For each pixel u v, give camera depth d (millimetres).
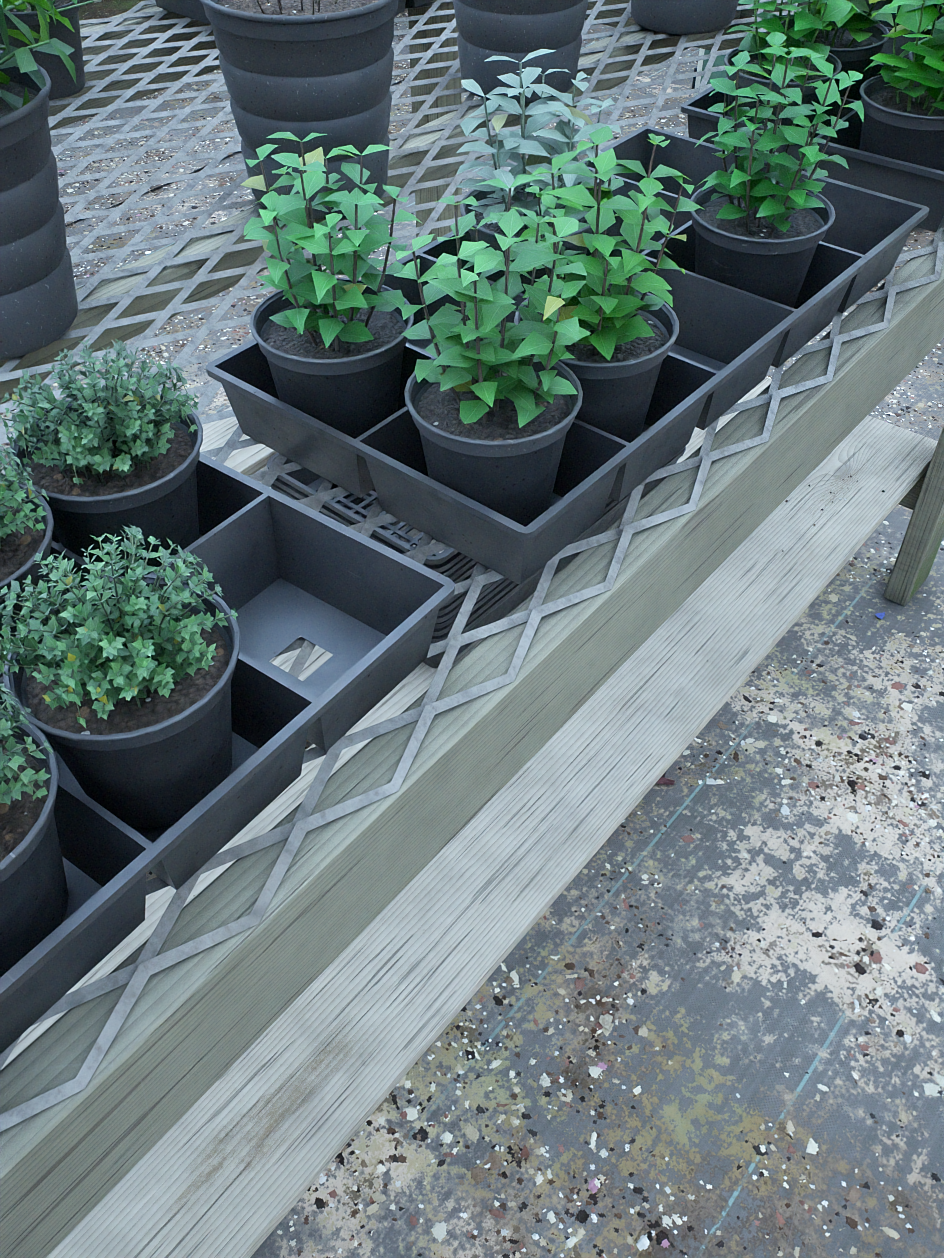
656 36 1401
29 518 571
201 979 520
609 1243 1178
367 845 590
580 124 779
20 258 833
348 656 655
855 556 1936
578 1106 1276
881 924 1438
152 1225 962
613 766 1304
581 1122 1264
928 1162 1236
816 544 1580
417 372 658
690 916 1446
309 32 923
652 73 3540
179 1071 539
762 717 1681
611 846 1520
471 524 689
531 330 639
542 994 1371
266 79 958
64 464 619
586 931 1431
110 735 493
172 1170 992
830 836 1532
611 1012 1355
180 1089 548
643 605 758
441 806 643
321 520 656
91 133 3213
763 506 870
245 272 991
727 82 807
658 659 1424
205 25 1538
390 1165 1232
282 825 580
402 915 1167
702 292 862
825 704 1699
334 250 664
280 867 558
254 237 673
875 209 961
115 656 498
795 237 821
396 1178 1223
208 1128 1017
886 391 1002
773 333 801
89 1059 491
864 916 1446
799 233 851
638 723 1350
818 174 844
